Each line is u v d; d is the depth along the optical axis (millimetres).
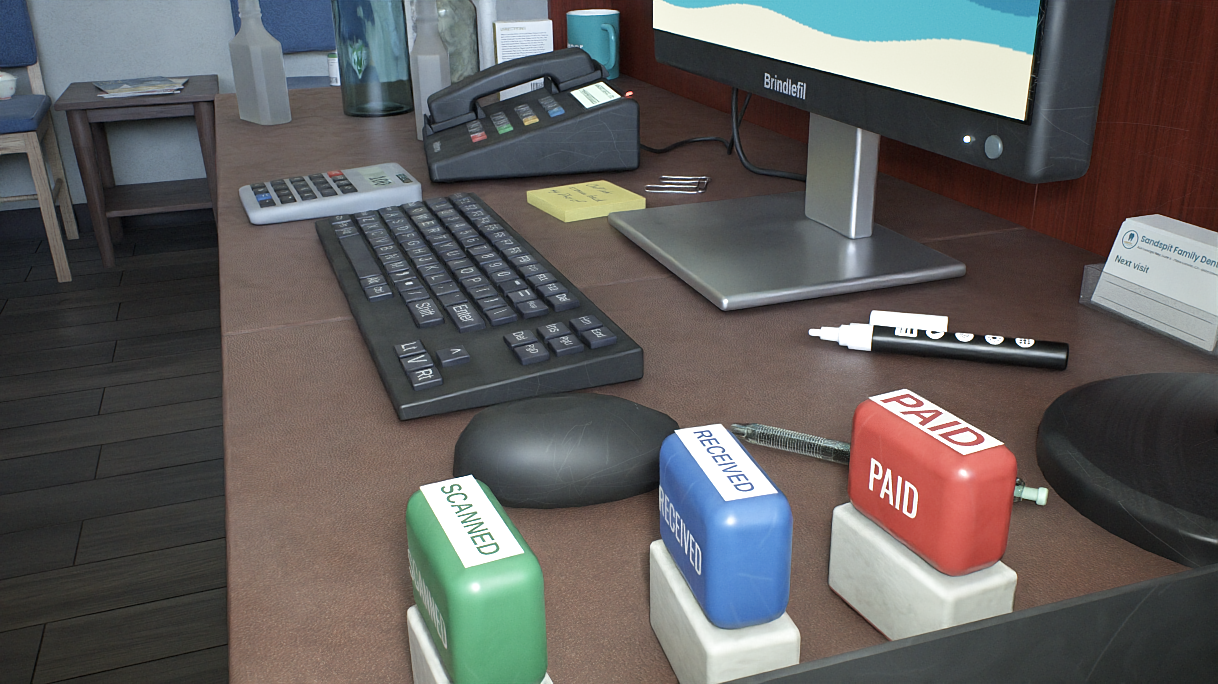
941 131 580
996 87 531
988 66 534
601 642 370
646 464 457
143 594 1677
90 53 3426
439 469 487
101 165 3441
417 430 524
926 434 339
